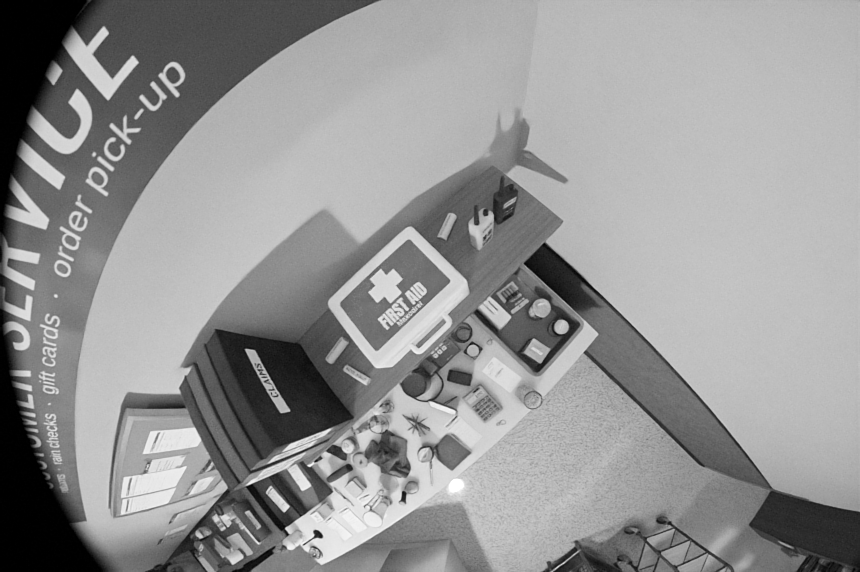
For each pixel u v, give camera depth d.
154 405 0.261
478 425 1.033
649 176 0.552
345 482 0.930
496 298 1.187
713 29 0.199
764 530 0.966
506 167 0.909
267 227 0.366
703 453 1.394
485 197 0.741
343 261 0.609
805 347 0.369
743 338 0.583
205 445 0.268
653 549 1.087
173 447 0.310
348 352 0.617
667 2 0.218
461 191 0.747
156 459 0.247
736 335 0.605
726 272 0.526
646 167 0.540
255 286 0.418
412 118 0.451
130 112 0.064
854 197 0.141
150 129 0.096
